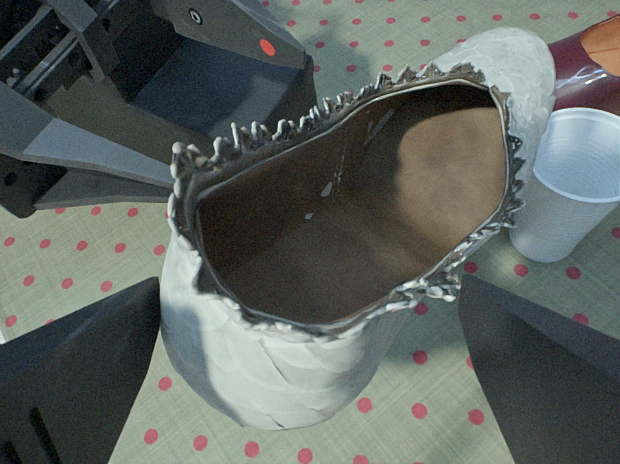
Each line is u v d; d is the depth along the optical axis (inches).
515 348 3.44
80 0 7.26
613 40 17.54
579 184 13.56
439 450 12.15
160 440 13.13
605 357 2.77
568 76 15.67
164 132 13.37
